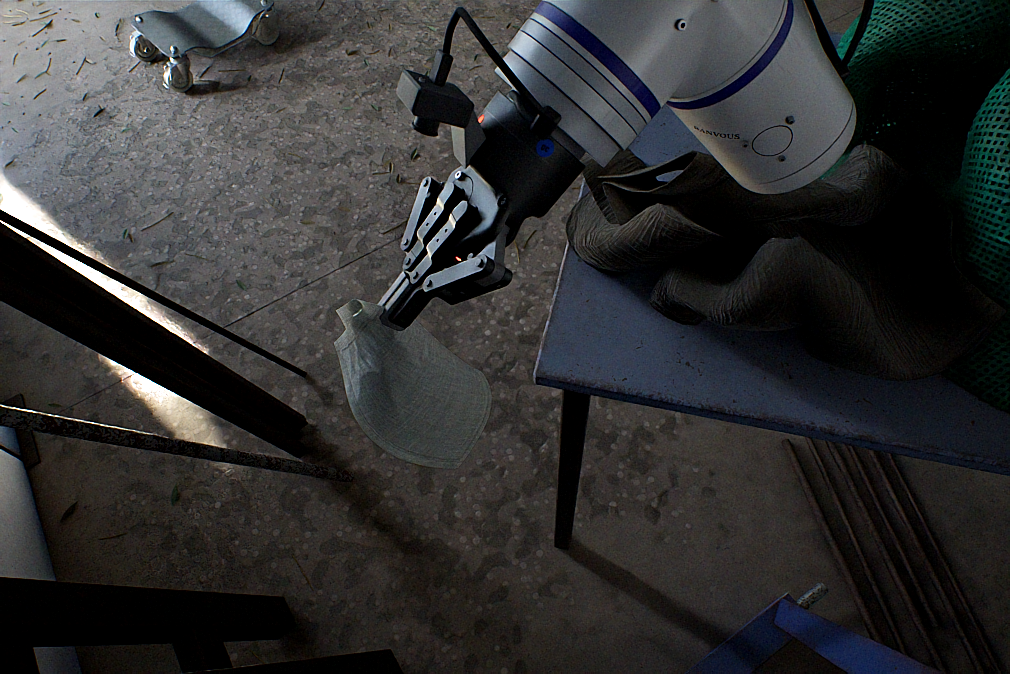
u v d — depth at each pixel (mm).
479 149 410
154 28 2022
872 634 1141
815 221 677
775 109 428
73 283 852
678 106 442
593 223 682
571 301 684
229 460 1006
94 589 831
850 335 548
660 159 786
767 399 616
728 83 408
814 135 451
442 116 381
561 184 423
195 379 1089
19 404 1470
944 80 650
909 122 717
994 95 582
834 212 587
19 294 766
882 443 591
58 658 1137
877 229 672
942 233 617
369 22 2182
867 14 455
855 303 547
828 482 1292
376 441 569
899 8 634
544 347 656
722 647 1102
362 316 471
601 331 663
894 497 1268
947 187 683
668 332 659
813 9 480
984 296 573
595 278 698
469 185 448
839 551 1217
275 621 1142
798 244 565
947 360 594
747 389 622
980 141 586
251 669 813
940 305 601
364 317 472
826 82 438
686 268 633
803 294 556
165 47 1965
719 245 662
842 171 644
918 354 600
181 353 1052
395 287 468
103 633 818
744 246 622
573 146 413
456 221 428
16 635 693
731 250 661
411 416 551
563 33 374
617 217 659
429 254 444
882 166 618
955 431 590
